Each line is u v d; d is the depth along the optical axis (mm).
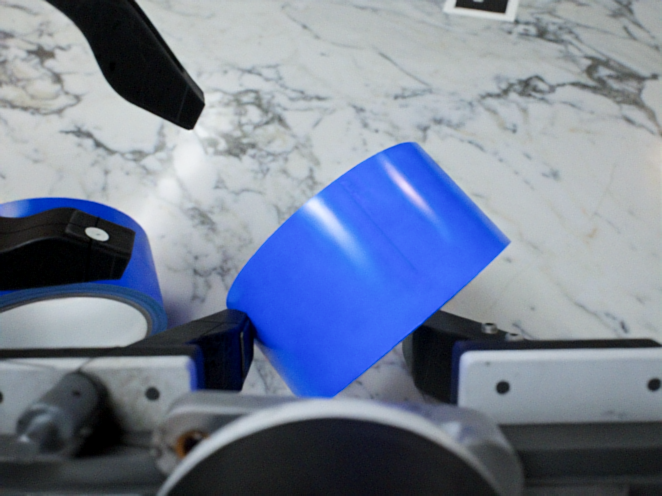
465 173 327
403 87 376
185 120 134
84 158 356
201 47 419
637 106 350
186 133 364
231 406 74
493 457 71
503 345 99
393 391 253
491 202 313
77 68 414
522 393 93
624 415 94
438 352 141
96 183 343
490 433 72
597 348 97
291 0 448
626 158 326
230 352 144
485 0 429
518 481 71
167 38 428
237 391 148
